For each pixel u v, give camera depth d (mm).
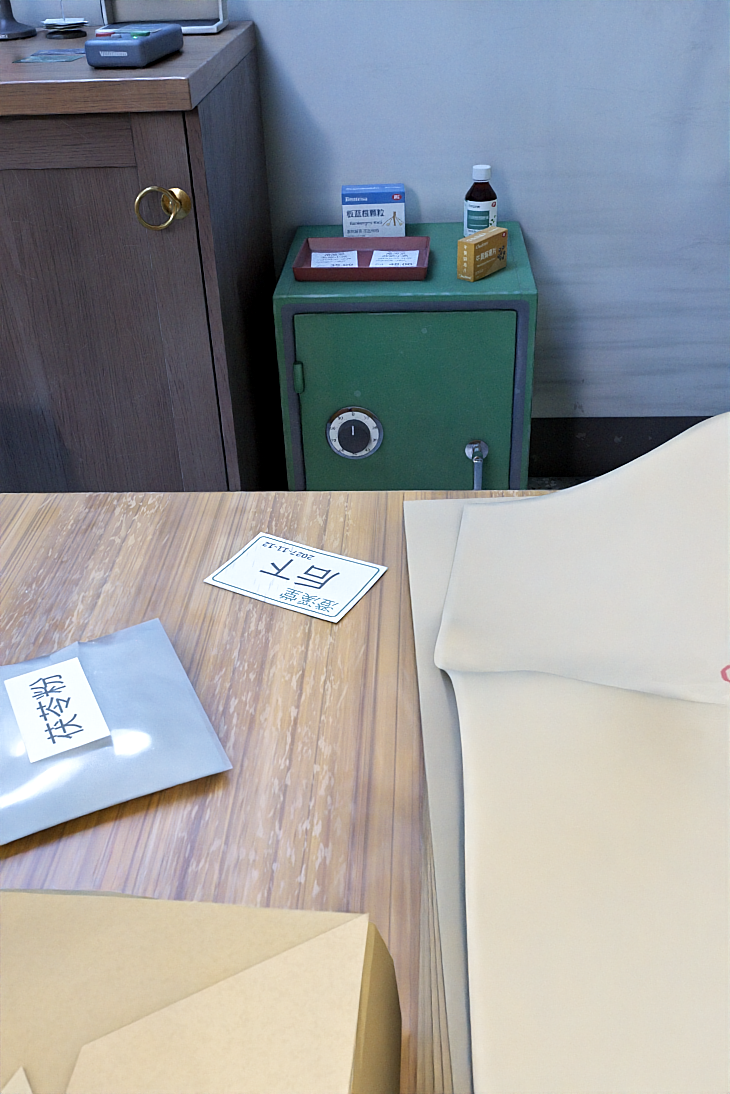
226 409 1581
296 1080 183
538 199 1937
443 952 248
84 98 1312
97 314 1517
